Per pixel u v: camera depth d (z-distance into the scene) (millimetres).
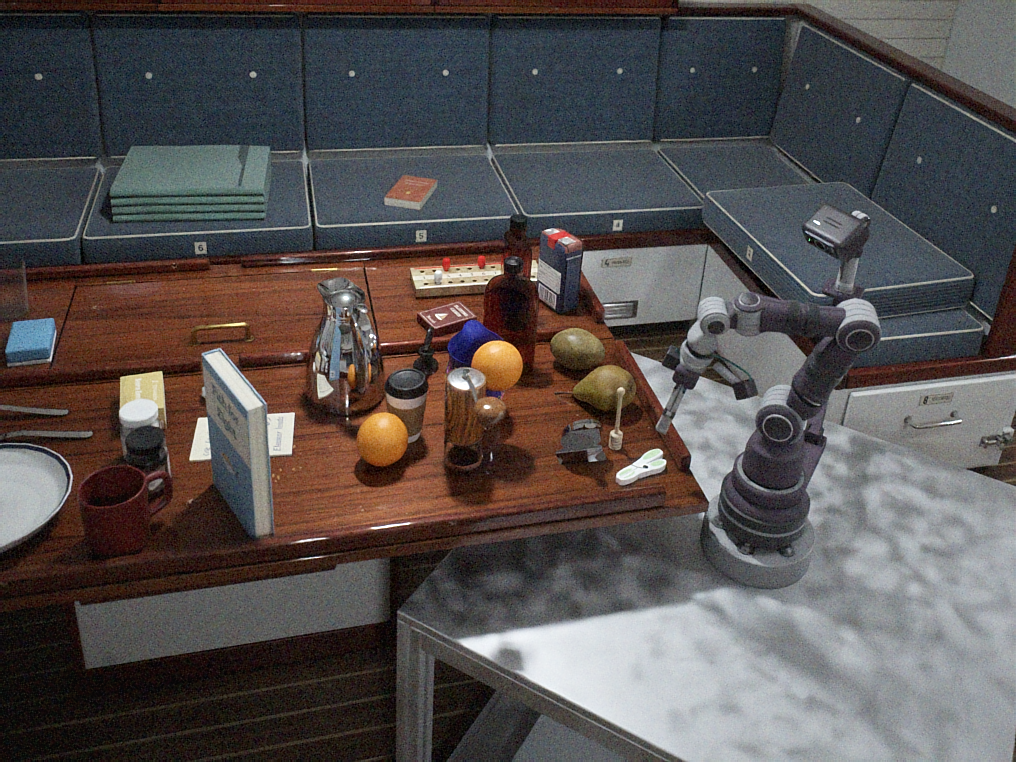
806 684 1313
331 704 1934
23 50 2897
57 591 1219
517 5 3110
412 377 1500
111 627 1858
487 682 1335
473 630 1353
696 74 3506
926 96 2834
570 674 1300
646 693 1282
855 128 3143
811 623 1407
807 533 1508
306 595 1951
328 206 2905
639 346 3188
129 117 3034
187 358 1645
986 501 1675
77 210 2762
